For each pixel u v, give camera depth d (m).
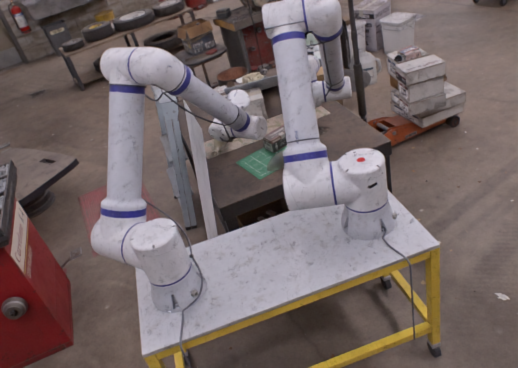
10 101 6.122
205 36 4.477
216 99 1.733
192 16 6.086
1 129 5.353
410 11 5.458
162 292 1.605
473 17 4.876
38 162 3.629
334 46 1.804
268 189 2.033
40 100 5.879
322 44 1.795
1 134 5.224
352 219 1.701
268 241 1.818
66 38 7.338
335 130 2.303
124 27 5.801
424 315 1.897
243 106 2.063
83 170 4.071
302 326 2.241
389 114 3.664
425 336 2.051
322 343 2.140
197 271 1.683
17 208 2.480
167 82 1.525
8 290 2.187
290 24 1.631
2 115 5.741
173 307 1.630
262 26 4.590
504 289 2.152
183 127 2.721
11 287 2.185
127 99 1.568
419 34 4.835
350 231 1.722
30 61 7.550
